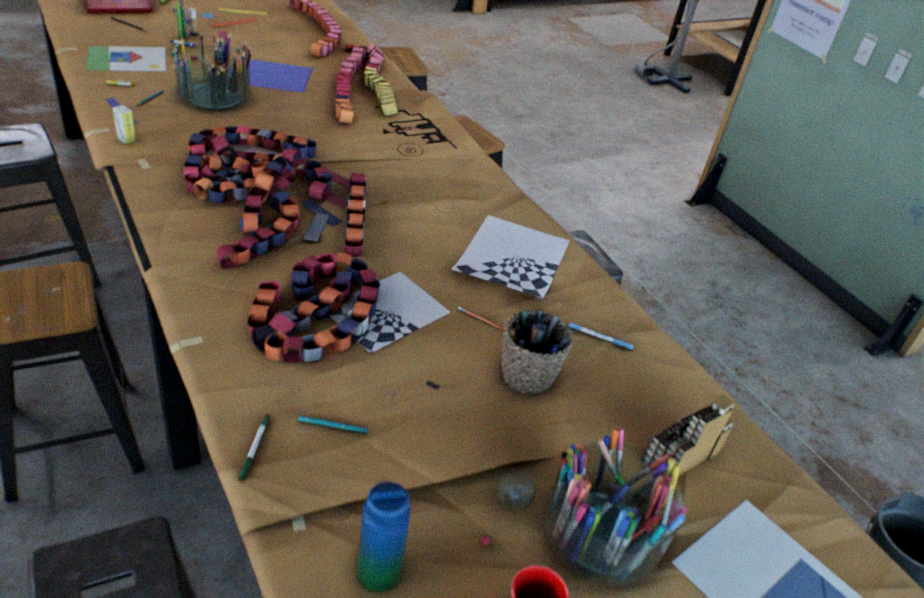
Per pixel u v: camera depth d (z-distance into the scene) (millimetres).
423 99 3149
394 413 1890
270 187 2472
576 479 1560
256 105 2956
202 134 2683
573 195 4521
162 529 1889
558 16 6747
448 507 1706
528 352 1895
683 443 1801
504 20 6495
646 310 3797
